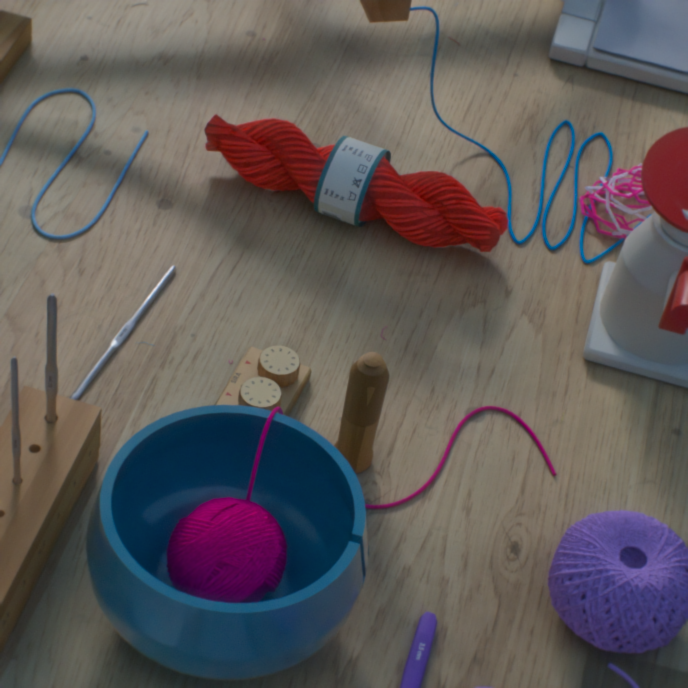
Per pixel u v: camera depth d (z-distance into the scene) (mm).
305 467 1001
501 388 1148
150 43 1364
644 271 1133
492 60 1409
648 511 1089
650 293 1133
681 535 1079
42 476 984
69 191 1229
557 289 1224
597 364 1176
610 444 1125
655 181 1126
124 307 1155
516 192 1294
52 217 1207
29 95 1299
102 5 1392
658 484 1106
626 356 1168
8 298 1146
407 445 1101
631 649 987
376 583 1021
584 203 1289
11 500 969
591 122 1368
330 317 1174
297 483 1012
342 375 1137
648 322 1148
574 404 1146
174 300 1165
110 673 954
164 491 1007
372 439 1062
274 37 1392
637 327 1156
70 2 1389
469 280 1219
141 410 1092
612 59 1404
